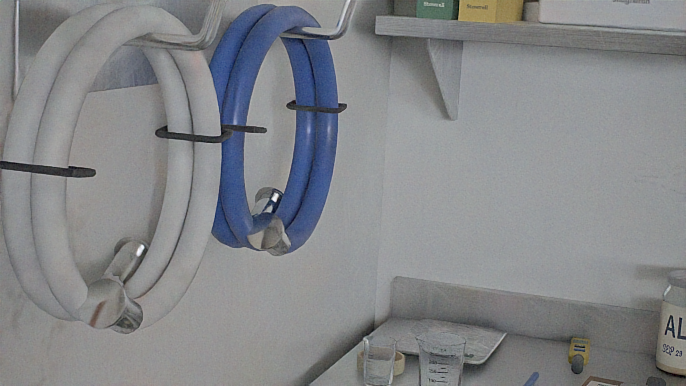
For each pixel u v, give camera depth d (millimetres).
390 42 2325
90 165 1315
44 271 1114
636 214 2224
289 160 1883
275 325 1903
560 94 2238
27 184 1090
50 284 1125
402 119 2348
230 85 1453
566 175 2257
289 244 1566
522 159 2280
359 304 2320
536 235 2293
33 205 1082
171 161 1365
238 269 1737
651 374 2113
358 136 2200
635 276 2242
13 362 1214
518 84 2262
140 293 1273
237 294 1744
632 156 2211
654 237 2219
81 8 1249
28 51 1167
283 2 1788
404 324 2339
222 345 1712
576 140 2241
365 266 2330
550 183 2269
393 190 2375
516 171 2287
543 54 2238
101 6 1183
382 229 2395
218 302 1682
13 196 1088
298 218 1659
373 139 2289
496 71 2272
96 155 1324
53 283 1120
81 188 1302
